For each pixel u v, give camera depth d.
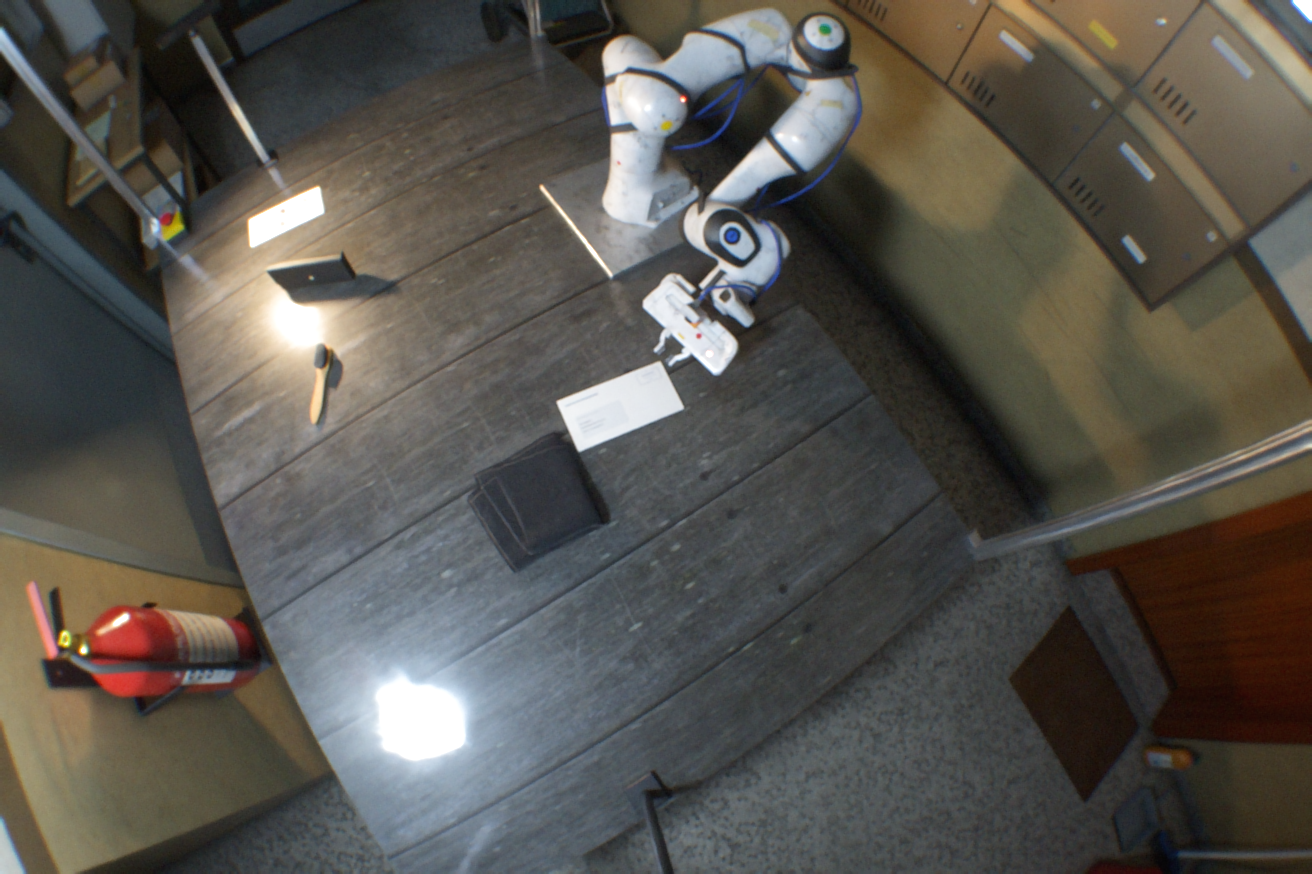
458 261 1.178
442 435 1.062
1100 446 1.463
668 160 1.154
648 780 0.894
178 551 1.289
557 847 0.860
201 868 1.328
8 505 0.699
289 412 1.057
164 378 1.649
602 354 1.128
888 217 1.790
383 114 1.319
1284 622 1.105
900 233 1.786
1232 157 0.620
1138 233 0.919
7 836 0.333
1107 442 1.430
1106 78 0.769
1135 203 0.886
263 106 2.302
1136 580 1.740
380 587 0.973
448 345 1.117
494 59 1.402
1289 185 0.534
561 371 1.113
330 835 1.430
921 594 1.023
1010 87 0.991
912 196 1.639
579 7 2.097
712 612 0.996
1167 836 1.417
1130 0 0.609
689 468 1.070
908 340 2.043
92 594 0.763
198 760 0.811
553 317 1.147
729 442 1.089
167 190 1.362
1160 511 1.327
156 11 1.780
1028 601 1.772
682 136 2.285
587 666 0.957
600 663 0.960
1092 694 1.661
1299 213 0.598
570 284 1.172
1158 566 1.609
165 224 1.110
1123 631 1.751
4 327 0.822
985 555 1.006
